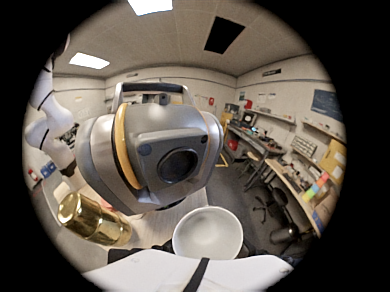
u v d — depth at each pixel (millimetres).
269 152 812
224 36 536
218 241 70
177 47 1107
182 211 244
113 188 82
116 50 716
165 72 2183
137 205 126
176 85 162
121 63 1372
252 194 1059
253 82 1405
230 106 2232
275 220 506
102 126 69
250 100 1599
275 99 898
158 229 176
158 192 177
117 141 65
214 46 908
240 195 1080
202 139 107
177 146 90
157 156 83
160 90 151
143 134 79
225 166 1770
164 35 667
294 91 411
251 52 664
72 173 153
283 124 826
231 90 2412
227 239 61
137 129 79
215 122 157
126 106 89
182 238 73
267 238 341
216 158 184
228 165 1807
